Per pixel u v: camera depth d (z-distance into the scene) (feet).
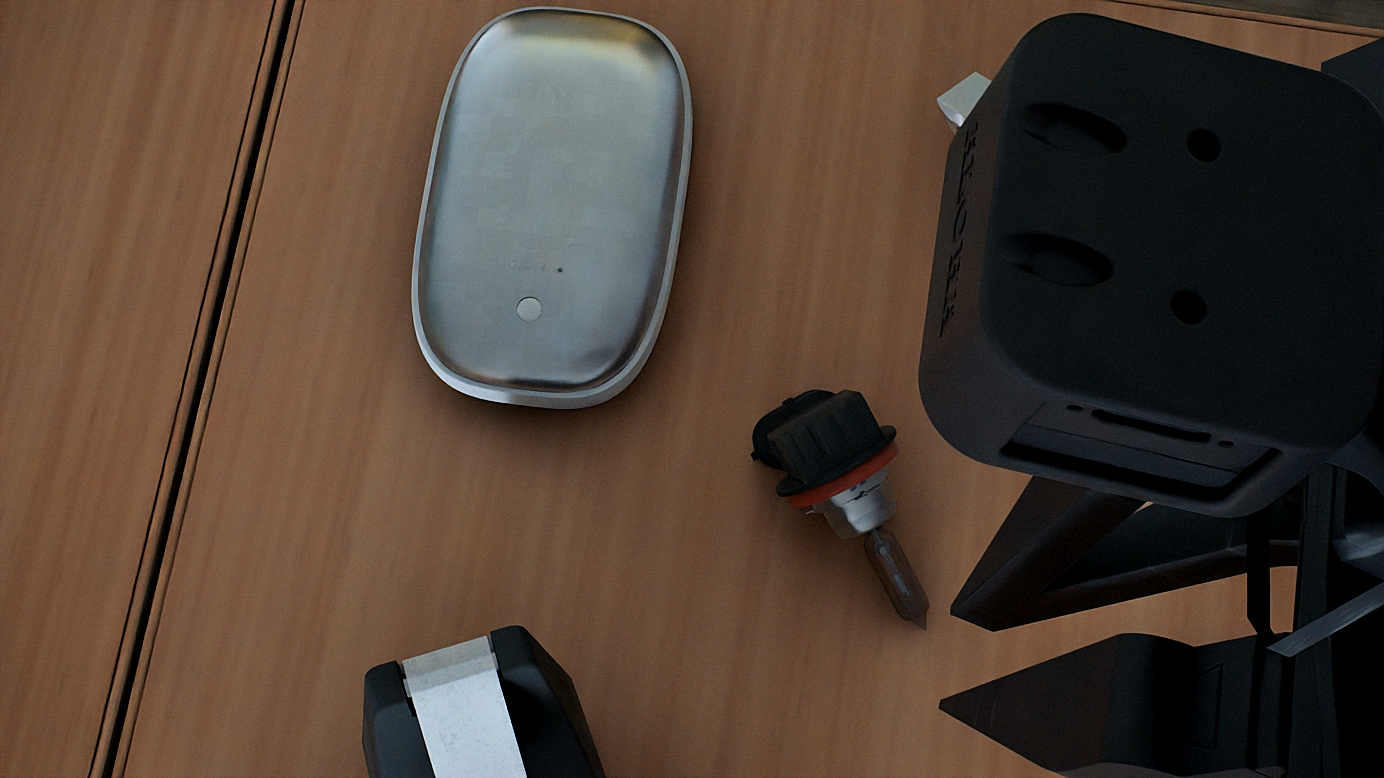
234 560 2.204
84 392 2.255
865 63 2.340
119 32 2.364
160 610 2.194
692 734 2.150
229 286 2.285
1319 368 0.995
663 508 2.212
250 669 2.174
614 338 2.183
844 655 2.168
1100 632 2.170
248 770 2.147
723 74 2.339
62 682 2.174
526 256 2.199
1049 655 2.165
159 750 2.154
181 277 2.287
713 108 2.329
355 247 2.293
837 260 2.280
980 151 1.027
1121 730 1.268
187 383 2.257
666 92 2.252
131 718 2.164
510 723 1.952
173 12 2.369
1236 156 1.018
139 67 2.353
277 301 2.278
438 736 1.947
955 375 1.008
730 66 2.341
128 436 2.241
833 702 2.156
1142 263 0.994
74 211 2.309
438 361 2.200
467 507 2.215
